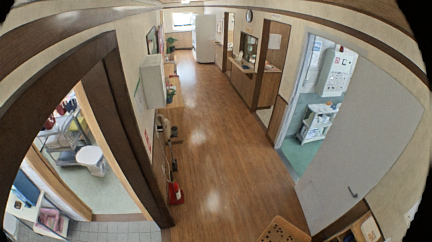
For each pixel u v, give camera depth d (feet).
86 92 2.162
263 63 9.897
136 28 4.186
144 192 4.034
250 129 10.766
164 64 14.388
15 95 0.487
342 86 7.419
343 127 4.290
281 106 8.251
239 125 11.079
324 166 5.222
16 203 3.205
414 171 1.725
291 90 7.195
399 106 2.110
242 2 10.140
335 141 4.681
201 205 6.881
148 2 6.062
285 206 6.646
